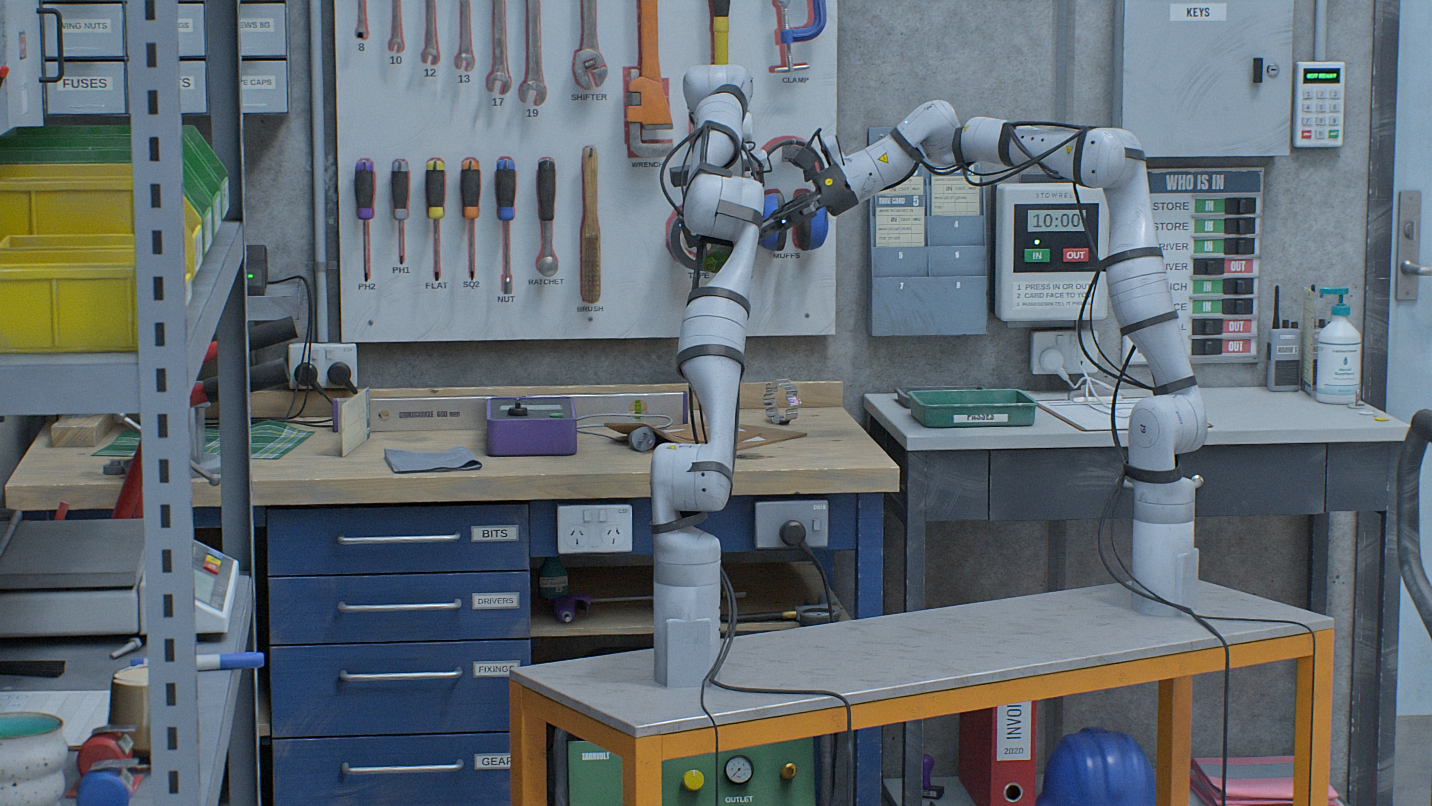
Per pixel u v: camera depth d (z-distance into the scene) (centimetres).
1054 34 536.5
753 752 496.5
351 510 476.5
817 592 513.6
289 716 480.6
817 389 538.9
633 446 495.9
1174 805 493.7
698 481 415.5
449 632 481.3
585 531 478.0
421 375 533.1
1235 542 554.5
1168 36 530.5
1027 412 506.4
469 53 518.3
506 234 523.2
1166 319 461.8
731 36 526.0
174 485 253.5
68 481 469.5
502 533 479.6
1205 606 469.5
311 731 481.4
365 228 520.2
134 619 336.7
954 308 535.5
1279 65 533.5
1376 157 544.6
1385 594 513.1
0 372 250.7
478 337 529.5
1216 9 530.7
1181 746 492.7
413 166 523.5
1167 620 460.2
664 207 529.4
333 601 478.5
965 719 543.2
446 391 531.6
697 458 416.5
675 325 533.0
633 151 527.3
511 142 524.7
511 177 521.6
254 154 523.8
